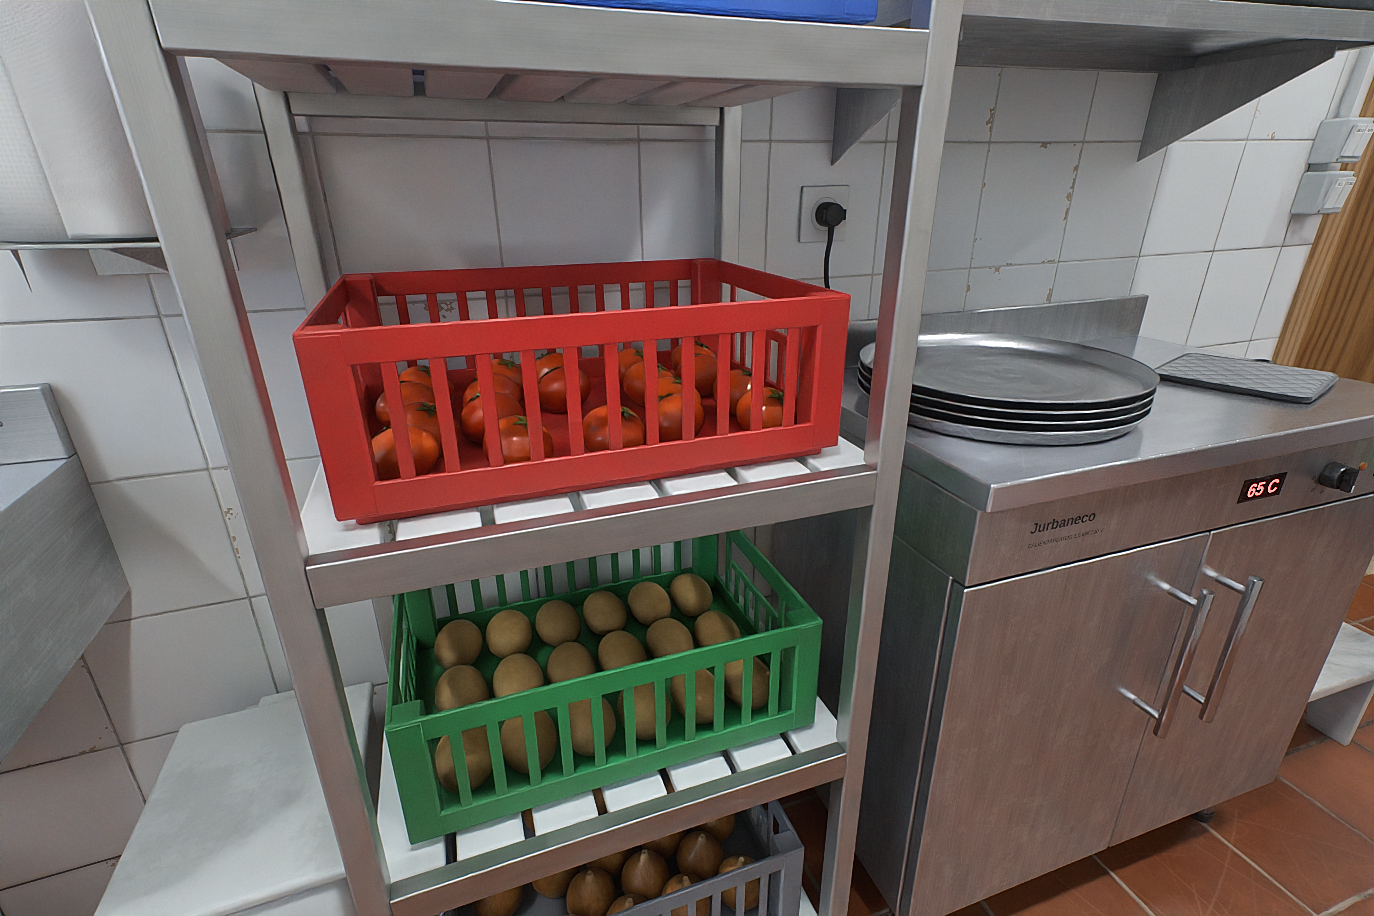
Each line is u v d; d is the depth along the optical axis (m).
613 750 0.816
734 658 0.766
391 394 0.536
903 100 0.572
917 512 0.837
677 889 0.979
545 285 0.888
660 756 0.781
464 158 0.875
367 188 0.851
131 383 0.842
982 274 1.223
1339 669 1.366
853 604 0.762
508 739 0.775
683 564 1.229
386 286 0.825
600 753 0.749
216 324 0.441
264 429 0.473
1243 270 1.451
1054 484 0.744
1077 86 1.149
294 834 0.796
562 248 0.956
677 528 0.621
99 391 0.834
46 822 1.004
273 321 0.868
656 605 1.013
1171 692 0.930
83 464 0.856
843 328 0.656
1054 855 1.077
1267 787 1.405
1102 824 1.094
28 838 1.003
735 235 0.975
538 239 0.941
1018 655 0.856
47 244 0.598
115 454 0.863
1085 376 0.947
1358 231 2.170
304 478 0.950
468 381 0.899
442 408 0.554
